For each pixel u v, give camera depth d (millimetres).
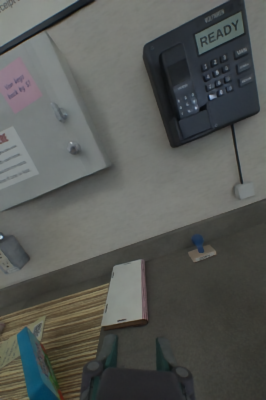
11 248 452
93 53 335
